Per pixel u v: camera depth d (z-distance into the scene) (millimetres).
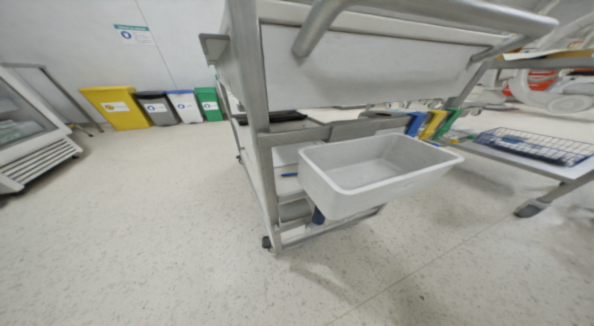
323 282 566
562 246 687
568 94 2515
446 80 298
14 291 539
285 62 178
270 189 307
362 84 235
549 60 645
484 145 1050
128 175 1143
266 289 547
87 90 1655
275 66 177
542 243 699
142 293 536
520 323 475
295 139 221
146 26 1769
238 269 602
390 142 303
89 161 1319
